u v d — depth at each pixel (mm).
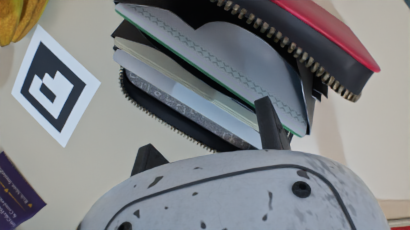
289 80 101
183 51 88
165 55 103
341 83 75
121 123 185
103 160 200
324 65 73
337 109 151
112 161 198
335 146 159
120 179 203
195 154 181
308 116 85
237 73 93
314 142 161
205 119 168
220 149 165
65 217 238
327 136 158
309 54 72
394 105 142
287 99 96
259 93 92
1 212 198
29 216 219
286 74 103
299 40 73
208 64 89
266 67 100
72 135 199
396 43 130
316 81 101
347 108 150
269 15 73
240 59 97
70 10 164
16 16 123
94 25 164
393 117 144
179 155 184
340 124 154
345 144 157
